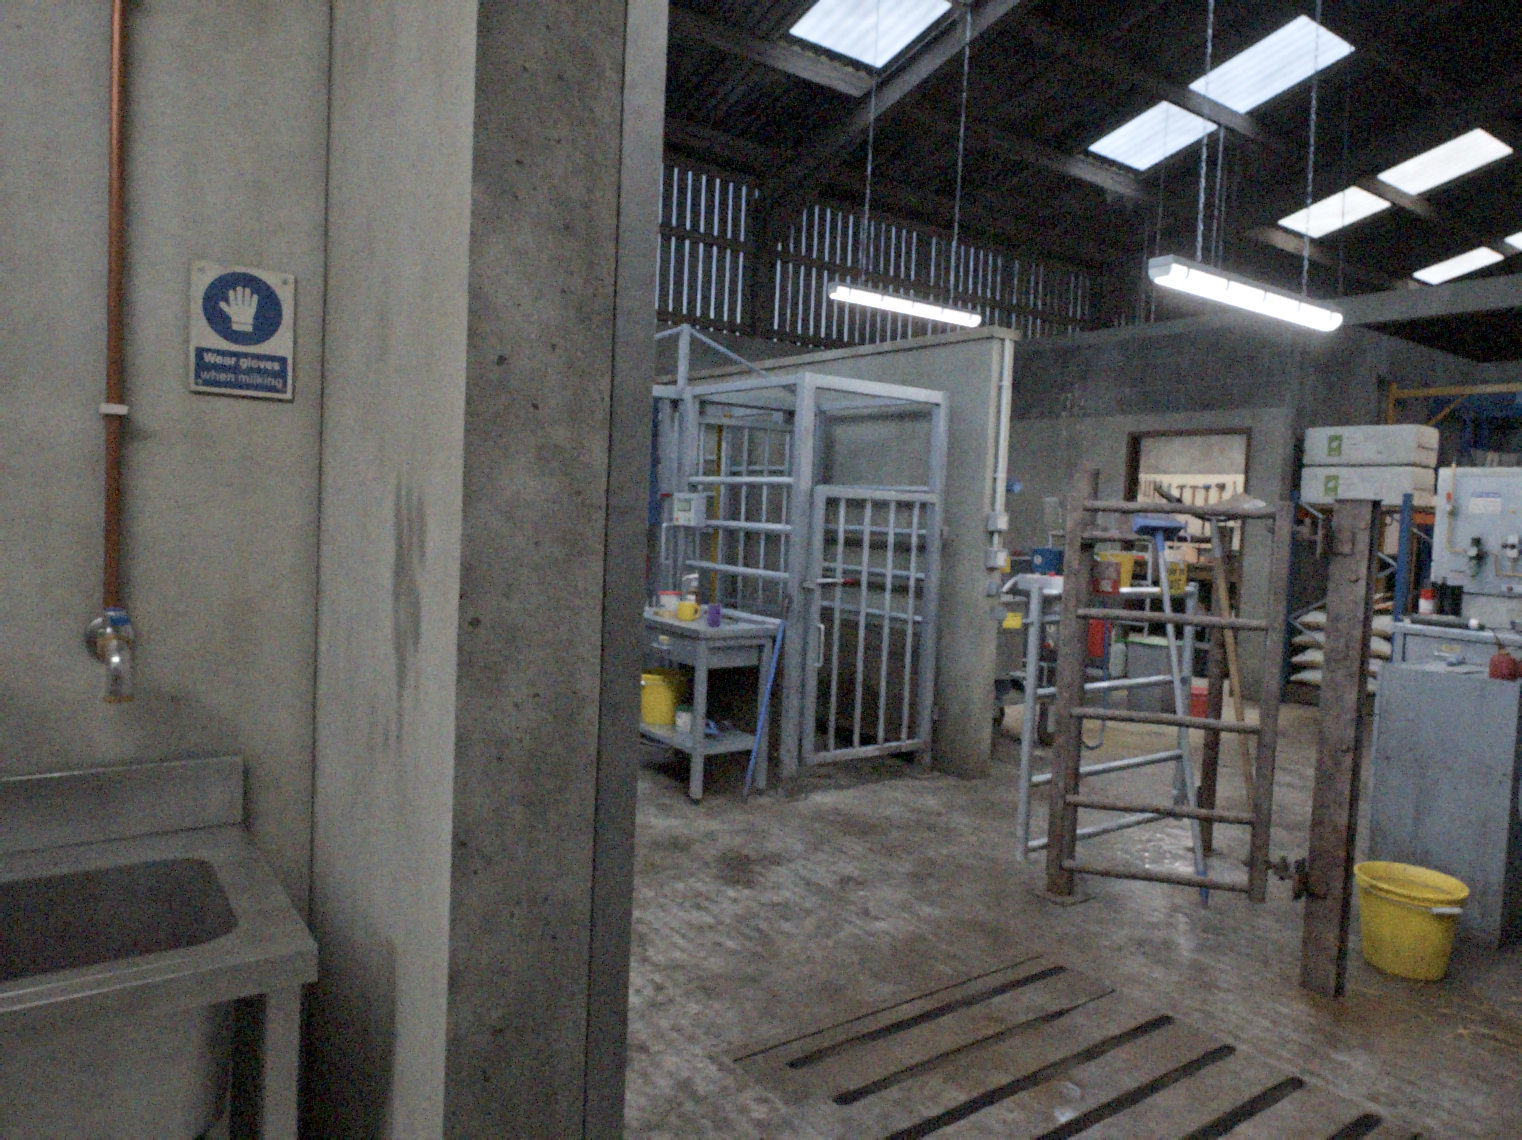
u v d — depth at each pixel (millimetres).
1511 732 3237
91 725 1239
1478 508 4915
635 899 3373
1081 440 9044
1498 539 4848
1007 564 7766
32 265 1175
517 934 990
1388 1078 2474
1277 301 4746
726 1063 2408
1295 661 7770
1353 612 2839
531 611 976
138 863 1175
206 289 1274
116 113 1192
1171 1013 2753
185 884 1197
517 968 992
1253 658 7759
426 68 1019
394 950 1085
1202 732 6512
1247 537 7805
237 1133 1367
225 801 1316
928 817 4428
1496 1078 2496
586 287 986
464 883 955
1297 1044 2618
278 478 1342
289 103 1320
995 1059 2480
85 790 1225
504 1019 988
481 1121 981
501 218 933
